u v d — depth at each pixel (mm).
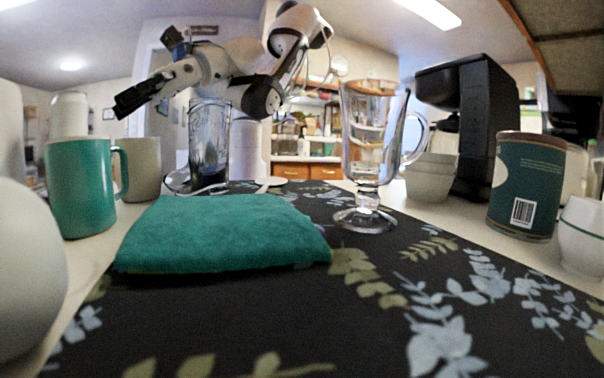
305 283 121
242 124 688
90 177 138
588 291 60
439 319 86
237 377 57
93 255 116
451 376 52
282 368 64
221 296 103
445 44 1916
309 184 467
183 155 1606
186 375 53
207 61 342
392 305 101
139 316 75
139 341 61
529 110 1193
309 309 99
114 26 1313
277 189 393
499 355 53
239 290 110
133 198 261
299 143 1837
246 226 146
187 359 60
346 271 136
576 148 266
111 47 1721
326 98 2235
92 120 2845
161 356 58
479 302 93
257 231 144
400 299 105
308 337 81
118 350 51
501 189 209
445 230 212
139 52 1522
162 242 115
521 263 125
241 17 1800
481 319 79
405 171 383
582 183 269
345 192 399
